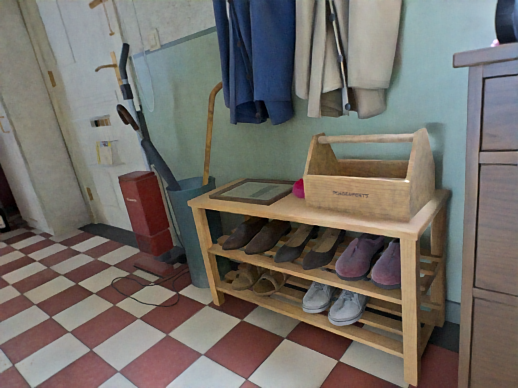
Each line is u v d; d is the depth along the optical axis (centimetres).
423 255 103.8
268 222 141.5
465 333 70.1
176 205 143.2
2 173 314.1
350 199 90.4
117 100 193.7
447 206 101.2
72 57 208.9
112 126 208.0
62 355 126.1
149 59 164.2
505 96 53.0
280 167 136.1
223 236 141.4
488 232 61.0
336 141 97.1
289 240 121.6
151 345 123.6
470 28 83.6
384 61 88.2
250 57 110.7
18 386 114.6
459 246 103.0
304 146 125.6
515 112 52.9
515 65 50.9
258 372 104.2
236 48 112.1
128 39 169.1
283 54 108.6
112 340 129.8
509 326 64.3
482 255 63.0
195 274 153.7
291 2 104.4
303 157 127.6
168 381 106.4
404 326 87.1
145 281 169.6
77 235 252.2
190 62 147.7
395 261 92.9
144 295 157.1
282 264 111.8
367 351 105.3
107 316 145.6
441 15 86.3
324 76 93.1
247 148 143.8
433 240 101.8
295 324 122.2
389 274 89.8
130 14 161.7
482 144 57.1
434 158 98.9
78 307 156.2
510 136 54.3
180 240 200.1
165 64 158.2
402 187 79.8
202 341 121.4
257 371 104.6
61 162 255.1
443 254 101.6
